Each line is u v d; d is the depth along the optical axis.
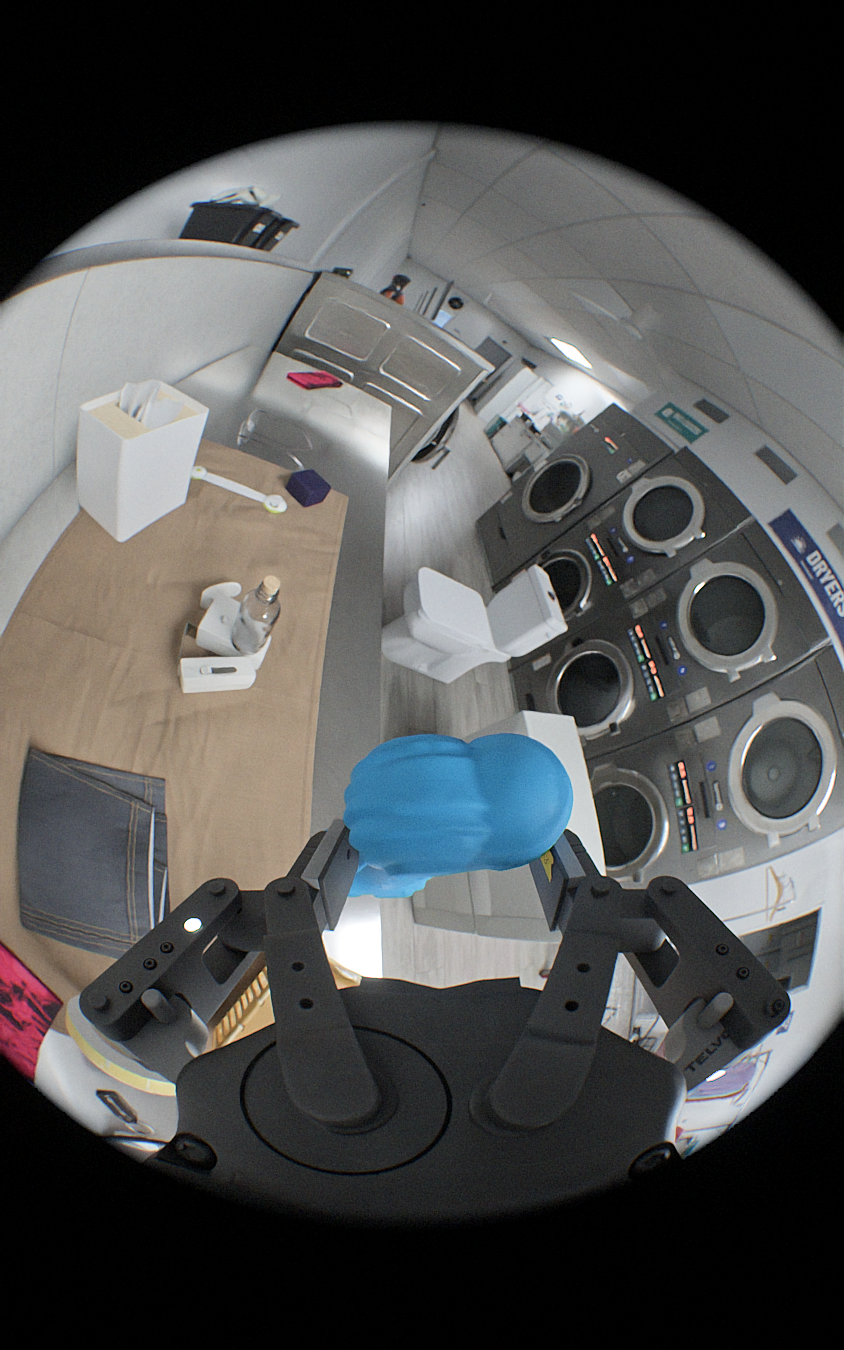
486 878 1.060
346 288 0.740
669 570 1.570
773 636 0.967
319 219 0.549
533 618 1.604
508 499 3.015
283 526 0.493
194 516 0.400
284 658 0.407
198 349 0.457
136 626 0.304
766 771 1.296
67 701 0.228
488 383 8.012
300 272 0.555
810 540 0.861
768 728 1.366
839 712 0.609
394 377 1.146
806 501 0.839
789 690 0.882
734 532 1.204
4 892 0.102
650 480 1.677
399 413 1.312
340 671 0.450
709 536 1.345
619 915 0.056
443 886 1.223
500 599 1.825
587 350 3.272
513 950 1.501
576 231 0.591
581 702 2.507
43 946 0.107
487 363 1.068
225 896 0.068
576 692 2.450
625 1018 1.709
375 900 0.341
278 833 0.317
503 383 6.509
